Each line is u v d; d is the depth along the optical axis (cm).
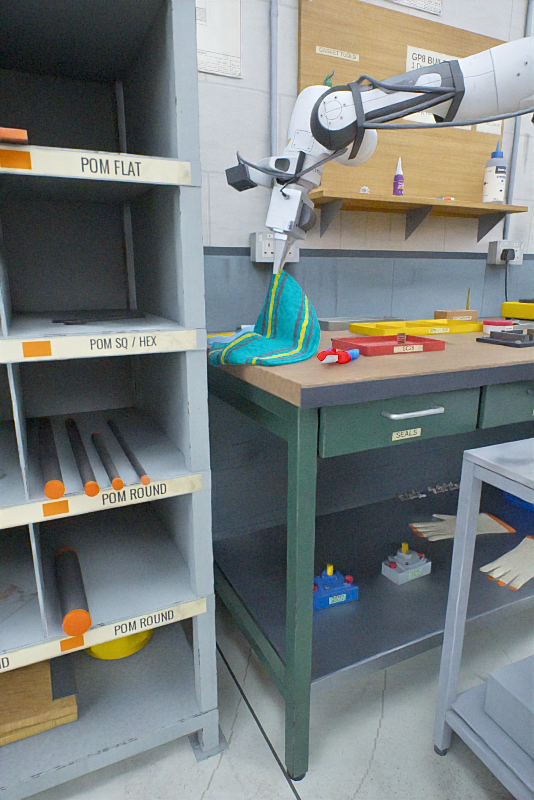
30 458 104.5
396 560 144.0
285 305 106.6
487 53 83.6
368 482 192.7
